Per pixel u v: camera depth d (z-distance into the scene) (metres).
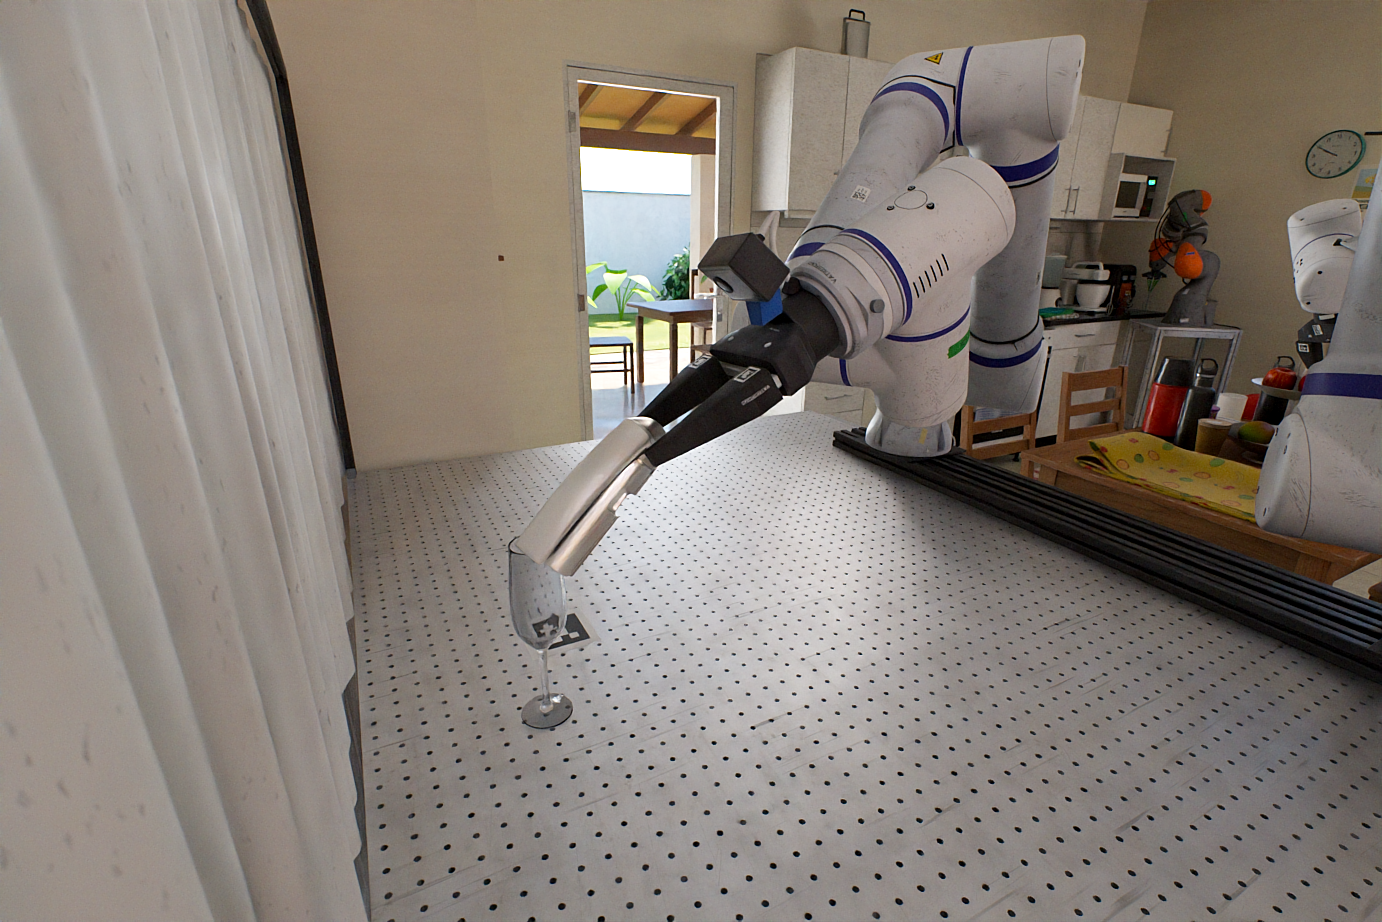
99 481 0.179
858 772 0.674
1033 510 1.224
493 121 2.811
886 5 3.518
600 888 0.551
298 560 0.533
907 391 0.669
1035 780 0.667
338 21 1.271
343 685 0.782
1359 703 0.785
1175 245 4.363
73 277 0.203
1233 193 4.149
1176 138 4.383
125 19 0.275
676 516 1.277
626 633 0.902
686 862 0.575
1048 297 4.474
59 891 0.134
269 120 1.074
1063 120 0.916
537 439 3.330
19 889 0.125
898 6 3.553
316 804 0.417
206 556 0.259
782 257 3.675
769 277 0.508
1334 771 0.684
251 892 0.288
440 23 1.349
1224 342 4.309
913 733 0.728
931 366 0.637
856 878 0.563
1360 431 0.750
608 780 0.660
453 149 1.427
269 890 0.302
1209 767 0.686
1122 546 1.086
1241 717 0.759
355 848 0.575
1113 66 4.451
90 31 0.249
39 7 0.192
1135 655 0.869
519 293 3.075
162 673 0.202
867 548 1.156
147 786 0.155
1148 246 4.631
